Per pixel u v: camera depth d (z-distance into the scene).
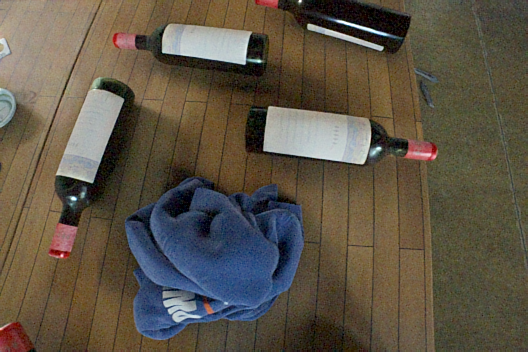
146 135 0.465
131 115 0.478
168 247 0.276
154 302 0.301
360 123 0.380
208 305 0.293
